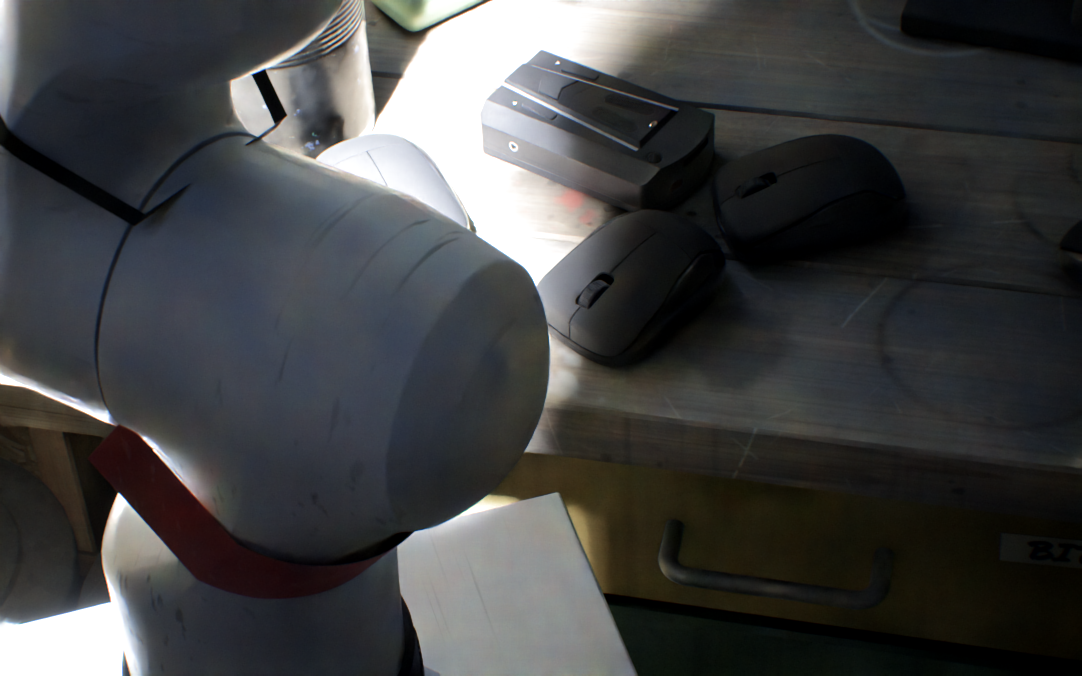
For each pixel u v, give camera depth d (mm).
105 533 886
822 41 1367
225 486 771
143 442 786
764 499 1223
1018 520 1188
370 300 726
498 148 1302
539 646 1110
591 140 1266
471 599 1134
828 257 1234
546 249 1253
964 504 1148
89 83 706
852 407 1154
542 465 1246
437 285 729
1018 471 1124
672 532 1244
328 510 758
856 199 1217
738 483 1219
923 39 1362
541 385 758
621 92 1294
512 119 1289
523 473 1254
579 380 1181
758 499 1224
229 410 743
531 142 1282
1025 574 1215
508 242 1260
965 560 1218
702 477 1223
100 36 691
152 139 768
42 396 1314
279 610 835
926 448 1131
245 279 737
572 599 1130
